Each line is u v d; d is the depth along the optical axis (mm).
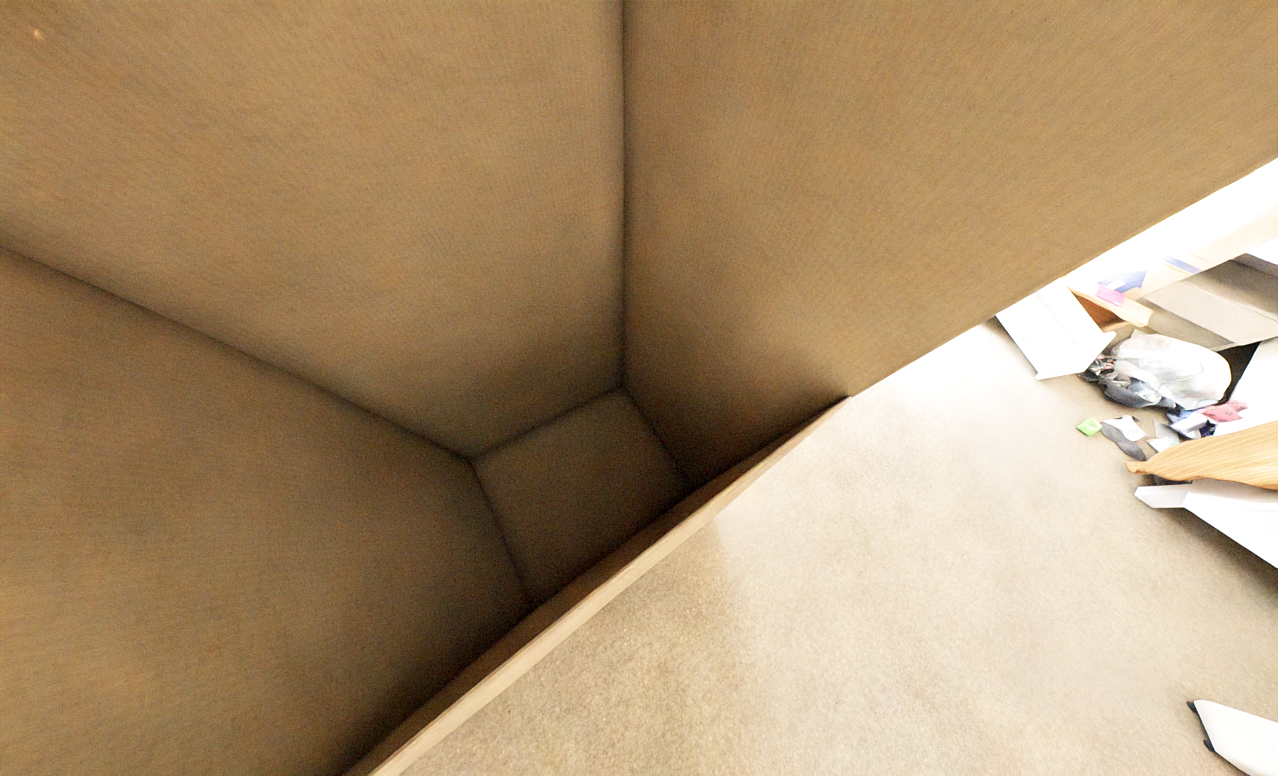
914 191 203
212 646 232
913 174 200
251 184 290
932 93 180
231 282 334
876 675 830
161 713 202
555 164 406
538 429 987
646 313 638
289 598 286
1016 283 186
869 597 916
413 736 163
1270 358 1524
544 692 710
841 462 1118
